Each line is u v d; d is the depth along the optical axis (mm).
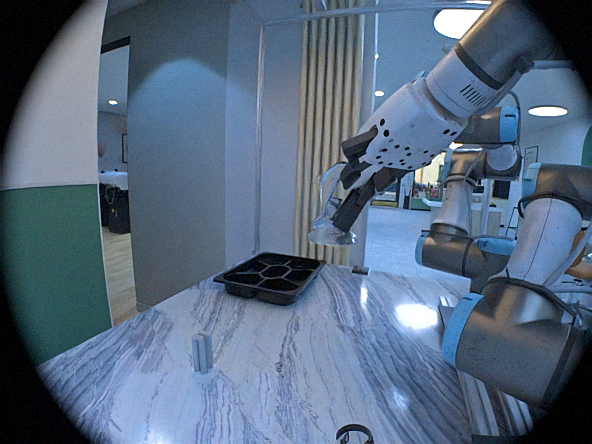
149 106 1636
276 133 1396
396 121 285
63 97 581
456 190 636
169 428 340
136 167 1737
